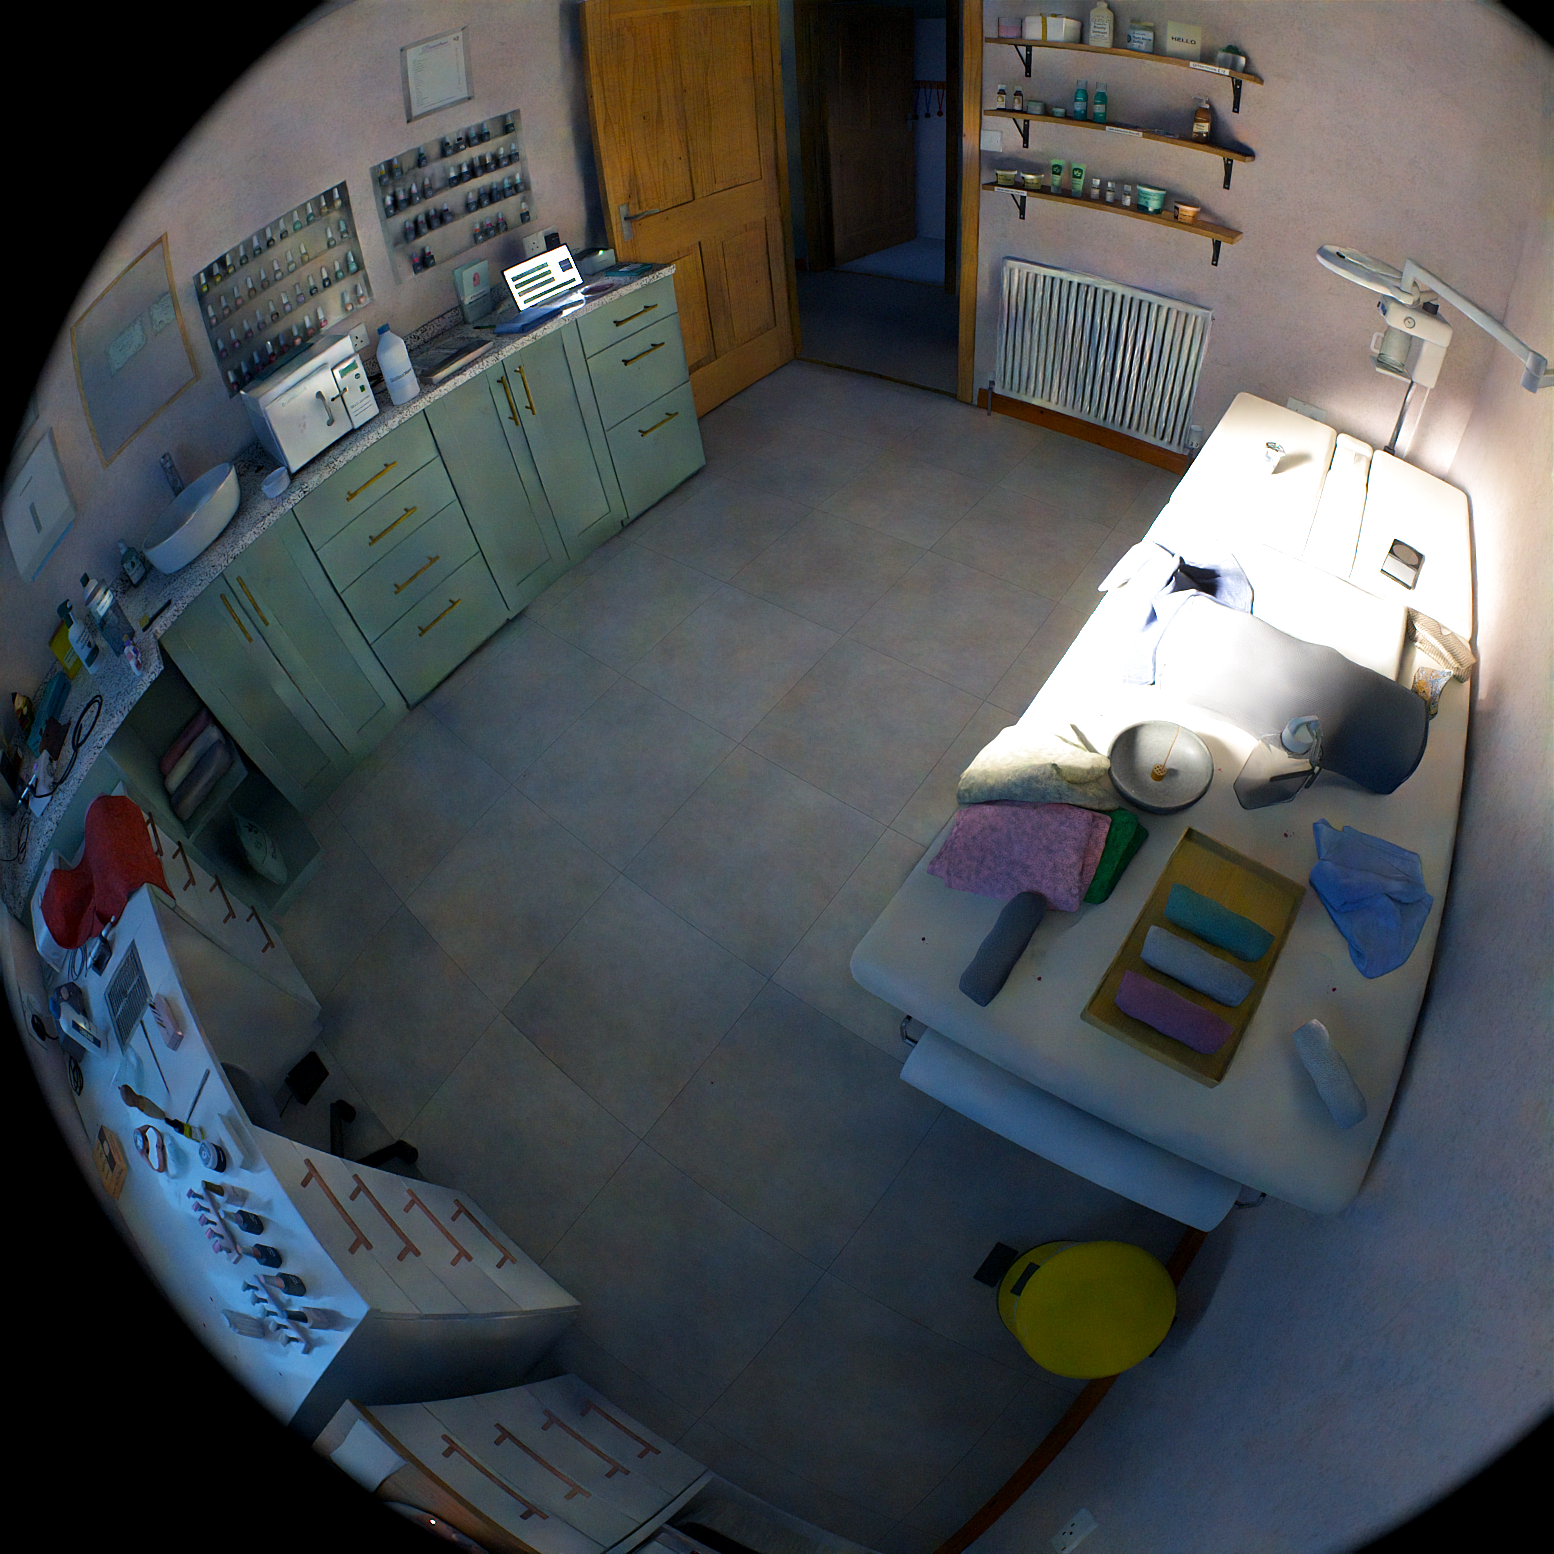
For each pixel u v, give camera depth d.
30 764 0.799
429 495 1.717
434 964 1.526
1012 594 2.272
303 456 1.341
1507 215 1.242
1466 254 1.449
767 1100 1.384
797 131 3.493
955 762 1.895
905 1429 0.938
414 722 1.993
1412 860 0.930
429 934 1.574
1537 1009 0.547
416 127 1.300
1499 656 1.103
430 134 1.364
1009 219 2.302
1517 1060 0.535
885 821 1.792
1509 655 1.050
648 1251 1.165
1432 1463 0.184
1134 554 1.341
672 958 1.573
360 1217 0.690
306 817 1.769
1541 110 0.808
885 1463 0.883
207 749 1.277
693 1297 1.110
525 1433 0.592
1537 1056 0.500
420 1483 0.283
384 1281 0.581
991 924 0.913
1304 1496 0.282
